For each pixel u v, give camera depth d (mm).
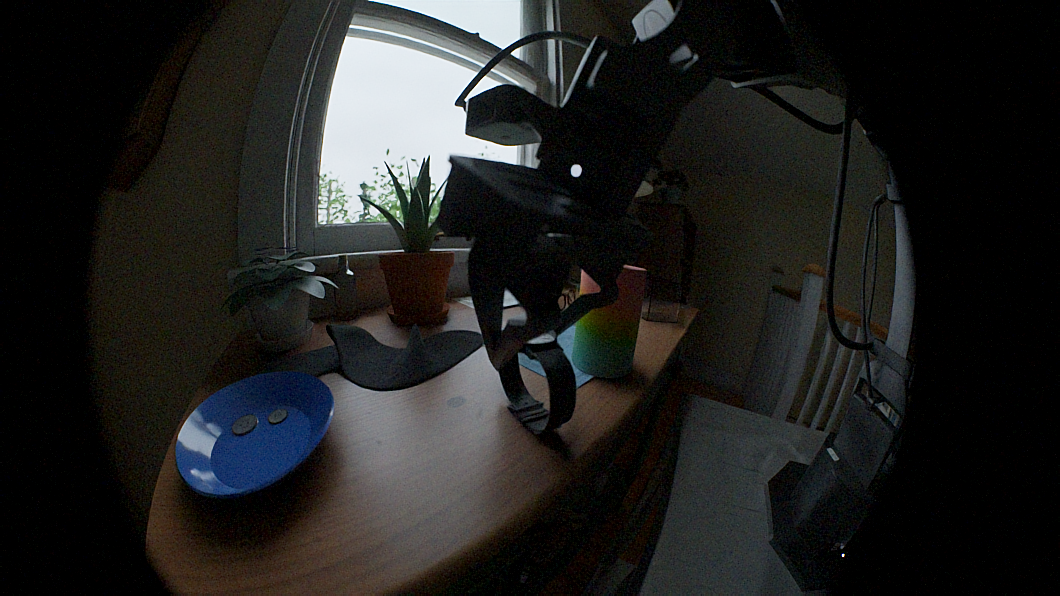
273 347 226
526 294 100
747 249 1303
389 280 340
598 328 219
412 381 206
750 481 163
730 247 1419
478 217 69
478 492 112
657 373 239
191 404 102
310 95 288
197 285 217
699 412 311
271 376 149
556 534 144
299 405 145
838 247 580
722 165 1269
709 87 861
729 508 145
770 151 835
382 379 205
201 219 198
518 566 479
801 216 840
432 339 303
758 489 147
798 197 820
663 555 128
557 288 105
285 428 123
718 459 213
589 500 556
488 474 124
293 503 80
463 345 290
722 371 1577
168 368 172
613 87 61
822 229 691
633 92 60
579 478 133
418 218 318
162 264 145
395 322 358
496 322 147
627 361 223
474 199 69
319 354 237
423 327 351
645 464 1007
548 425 142
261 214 276
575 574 560
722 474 190
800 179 738
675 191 1143
